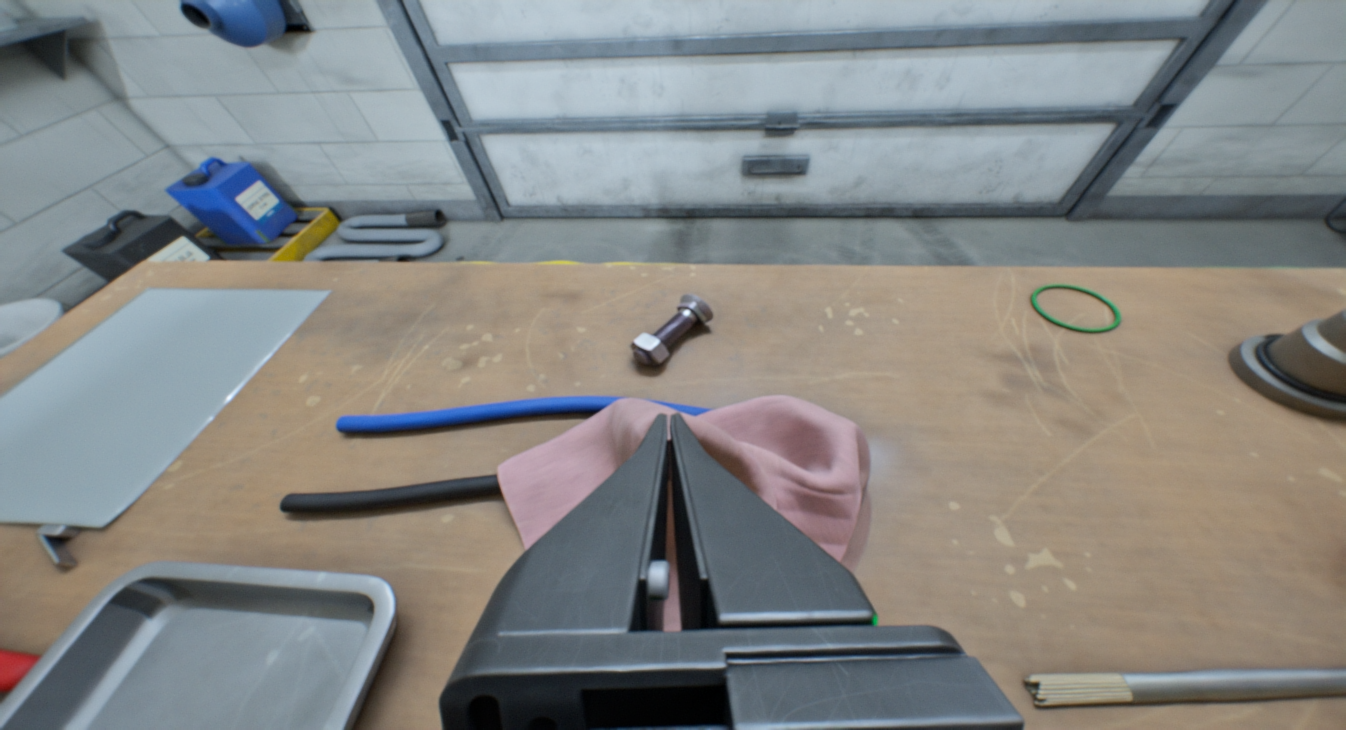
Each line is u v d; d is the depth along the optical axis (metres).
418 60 1.471
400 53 1.467
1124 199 1.714
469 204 1.952
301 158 1.821
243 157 1.836
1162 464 0.227
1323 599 0.185
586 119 1.622
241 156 1.833
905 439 0.244
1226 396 0.252
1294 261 1.568
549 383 0.283
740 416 0.235
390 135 1.710
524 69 1.516
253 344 0.320
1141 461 0.229
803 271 0.346
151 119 1.725
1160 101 1.425
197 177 1.633
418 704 0.176
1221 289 0.310
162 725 0.174
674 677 0.051
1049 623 0.184
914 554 0.204
